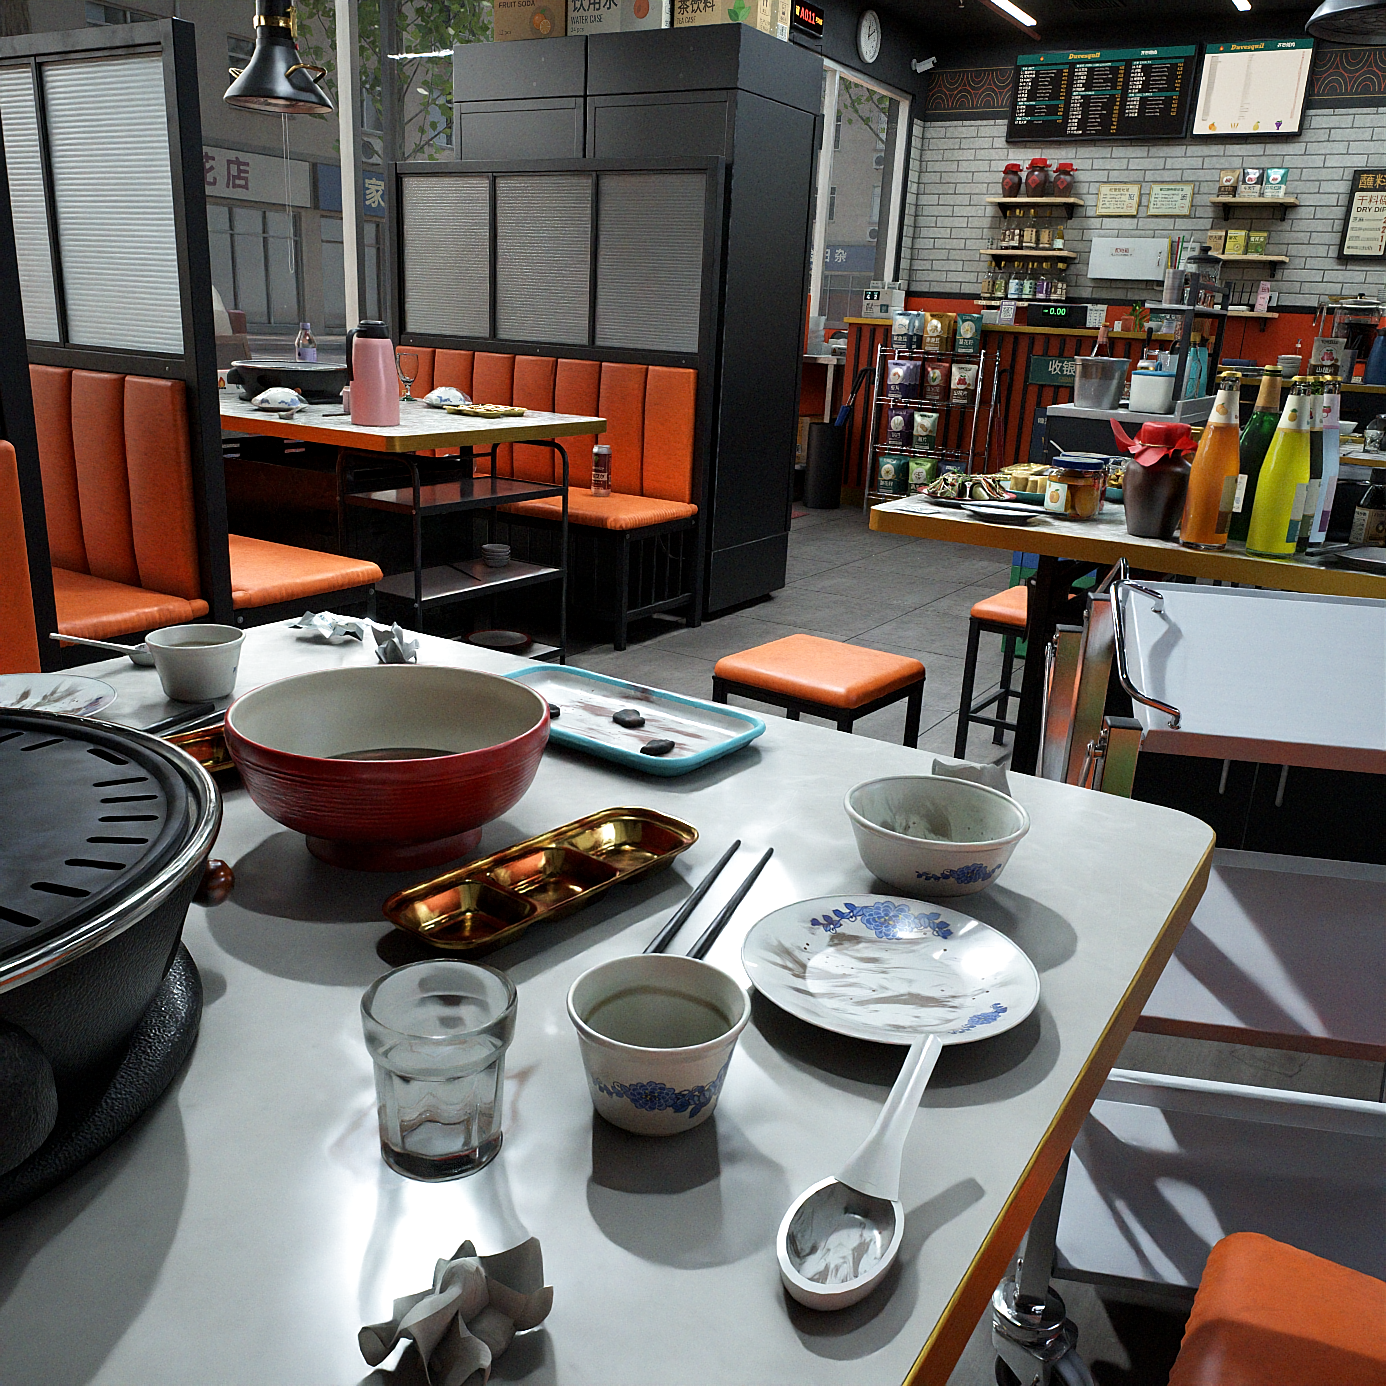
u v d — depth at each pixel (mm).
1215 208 8072
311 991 609
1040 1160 522
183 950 610
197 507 2586
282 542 3604
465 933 672
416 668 853
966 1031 578
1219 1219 1255
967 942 663
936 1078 565
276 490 3565
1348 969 1161
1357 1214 1254
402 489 3452
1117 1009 632
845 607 4822
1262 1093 1440
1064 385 6605
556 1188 482
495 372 4548
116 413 2612
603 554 4655
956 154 8857
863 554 5922
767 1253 455
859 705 2255
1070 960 677
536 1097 537
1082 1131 1324
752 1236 463
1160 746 1067
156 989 518
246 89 3442
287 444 4009
